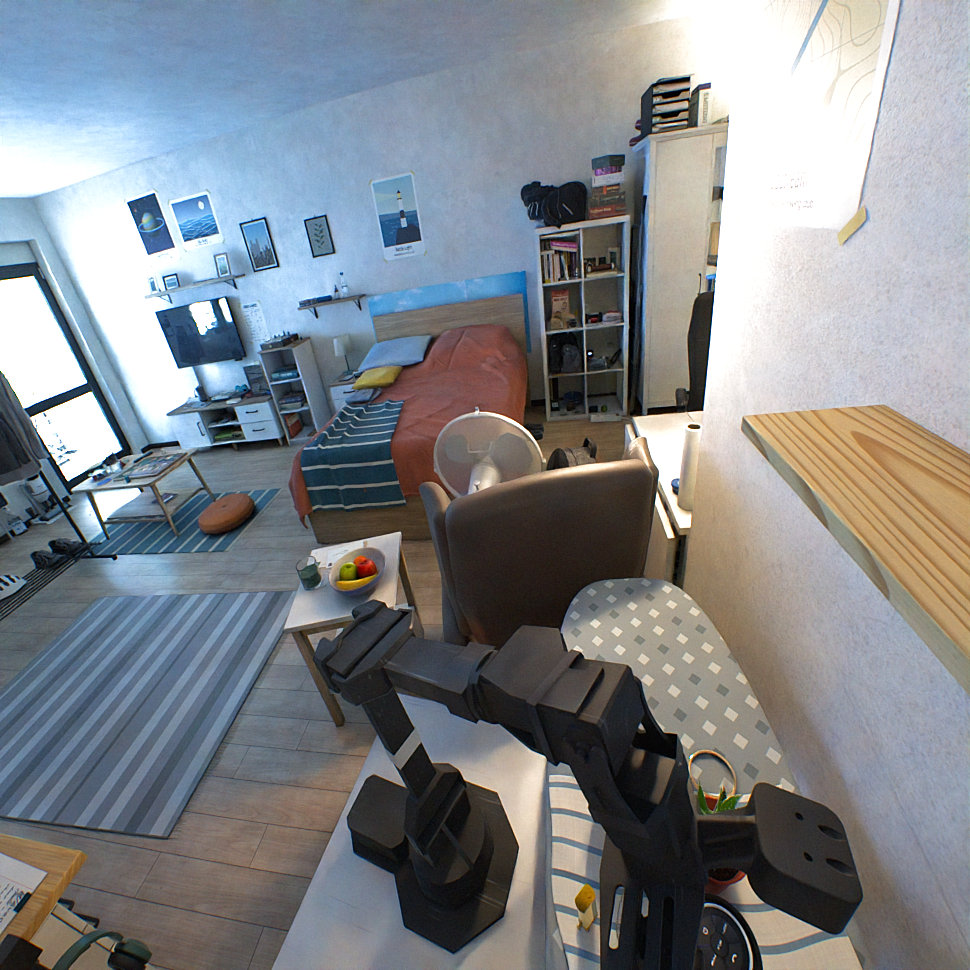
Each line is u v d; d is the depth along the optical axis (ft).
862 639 1.662
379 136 11.068
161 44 6.527
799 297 1.991
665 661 2.439
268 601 7.942
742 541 2.820
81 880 4.406
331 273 12.887
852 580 1.715
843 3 1.514
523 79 10.135
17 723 6.294
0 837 2.544
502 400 9.070
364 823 2.151
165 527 11.026
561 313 11.729
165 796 5.080
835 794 1.856
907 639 1.427
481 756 2.539
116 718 6.152
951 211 1.171
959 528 0.936
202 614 7.891
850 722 1.747
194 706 6.167
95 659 7.263
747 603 2.775
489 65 10.086
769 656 2.482
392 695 1.720
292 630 4.744
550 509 3.134
